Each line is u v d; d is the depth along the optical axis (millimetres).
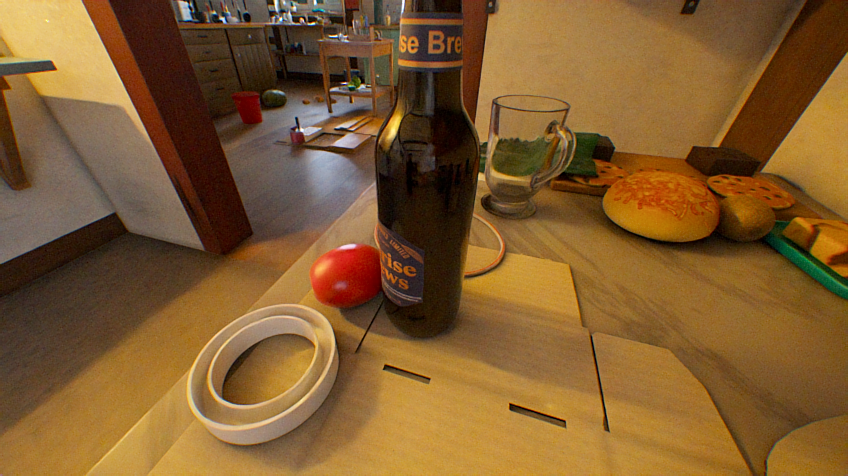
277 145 2804
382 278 211
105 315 1192
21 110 1217
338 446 169
